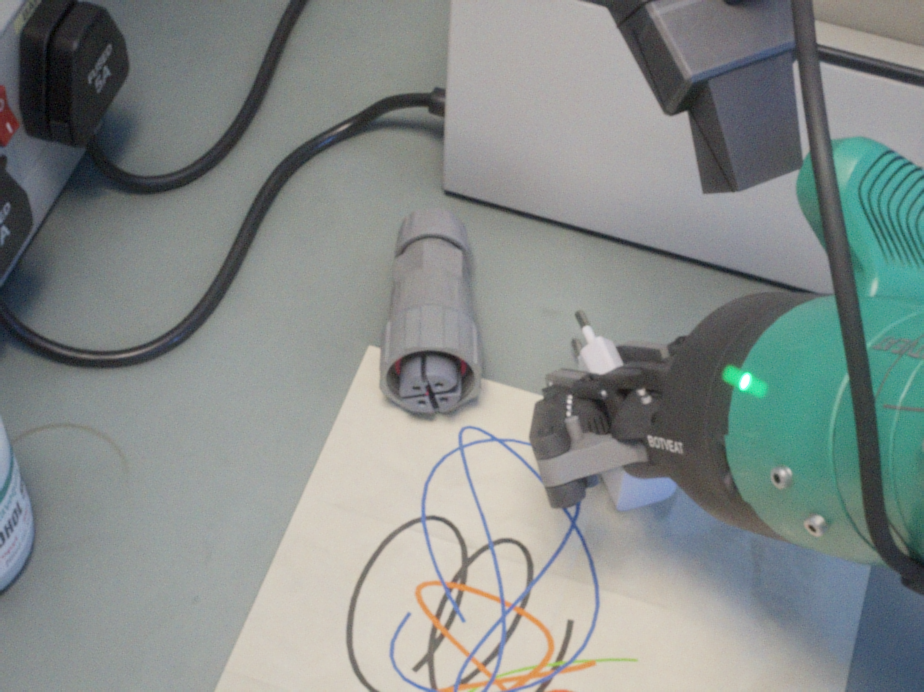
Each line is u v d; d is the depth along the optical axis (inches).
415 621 24.30
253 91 29.96
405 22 31.47
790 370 18.21
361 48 31.03
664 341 27.39
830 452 17.37
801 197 19.22
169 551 24.85
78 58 25.46
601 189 27.52
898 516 16.49
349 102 30.23
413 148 29.65
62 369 26.67
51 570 24.61
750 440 18.66
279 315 27.43
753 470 18.73
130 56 30.71
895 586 24.94
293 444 26.01
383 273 28.01
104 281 27.71
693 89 18.68
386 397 26.53
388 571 24.75
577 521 25.35
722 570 24.95
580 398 23.94
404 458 25.89
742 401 18.88
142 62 30.63
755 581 24.87
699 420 19.75
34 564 24.65
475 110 27.03
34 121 26.24
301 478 25.66
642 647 24.18
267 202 28.53
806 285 27.72
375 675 23.79
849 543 17.91
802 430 17.77
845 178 18.68
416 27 31.40
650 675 23.94
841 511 17.50
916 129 24.40
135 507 25.26
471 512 25.38
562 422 21.98
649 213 27.59
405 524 25.22
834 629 24.46
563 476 21.60
